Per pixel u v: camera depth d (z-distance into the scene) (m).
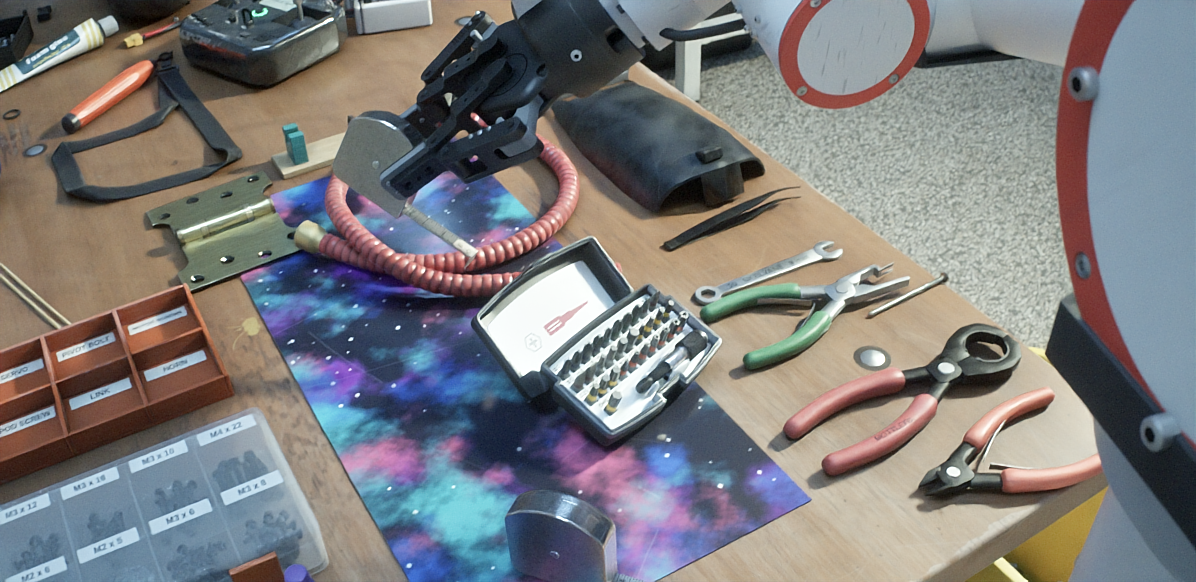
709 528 0.608
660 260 0.803
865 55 0.533
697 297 0.763
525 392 0.680
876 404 0.682
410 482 0.639
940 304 0.757
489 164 0.639
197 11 1.076
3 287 0.799
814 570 0.584
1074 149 0.221
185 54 1.065
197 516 0.574
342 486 0.639
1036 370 0.701
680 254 0.808
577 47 0.623
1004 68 2.591
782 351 0.708
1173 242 0.195
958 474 0.620
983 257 1.998
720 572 0.586
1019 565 1.285
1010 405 0.661
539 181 0.889
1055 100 2.466
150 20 1.178
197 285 0.786
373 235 0.834
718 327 0.743
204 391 0.686
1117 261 0.213
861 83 0.546
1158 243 0.199
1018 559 1.283
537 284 0.722
